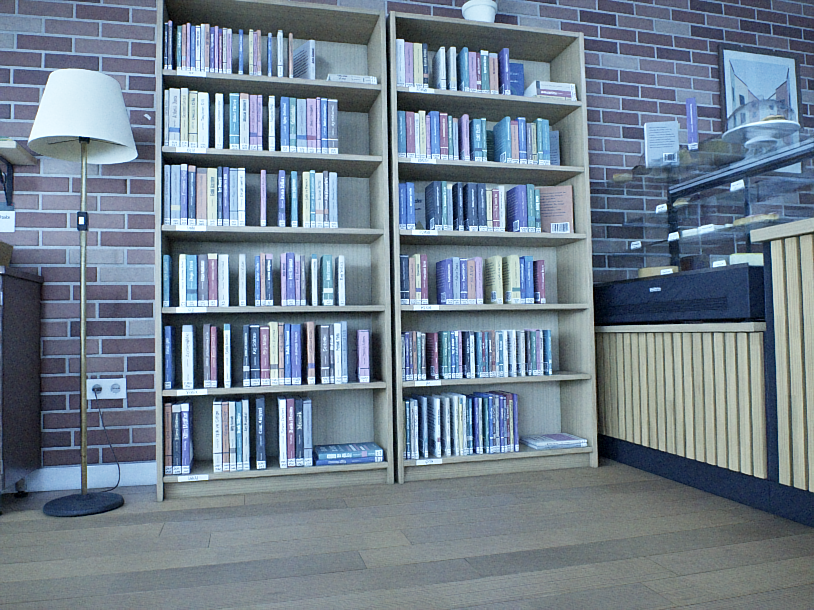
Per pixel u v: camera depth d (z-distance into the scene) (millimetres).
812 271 1830
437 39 2829
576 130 2860
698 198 2746
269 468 2440
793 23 3511
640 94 3238
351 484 2511
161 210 2359
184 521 2057
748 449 2075
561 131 2996
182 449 2352
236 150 2430
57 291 2521
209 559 1703
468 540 1828
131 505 2256
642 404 2645
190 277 2386
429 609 1375
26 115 2519
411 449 2573
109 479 2528
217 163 2546
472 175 2835
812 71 3530
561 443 2741
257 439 2419
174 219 2392
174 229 2361
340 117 2829
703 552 1674
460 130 2736
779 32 3483
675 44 3303
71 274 2537
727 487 2184
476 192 2699
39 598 1446
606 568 1585
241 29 2692
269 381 2449
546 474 2637
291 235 2542
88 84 2185
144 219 2615
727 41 3392
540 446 2715
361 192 2838
